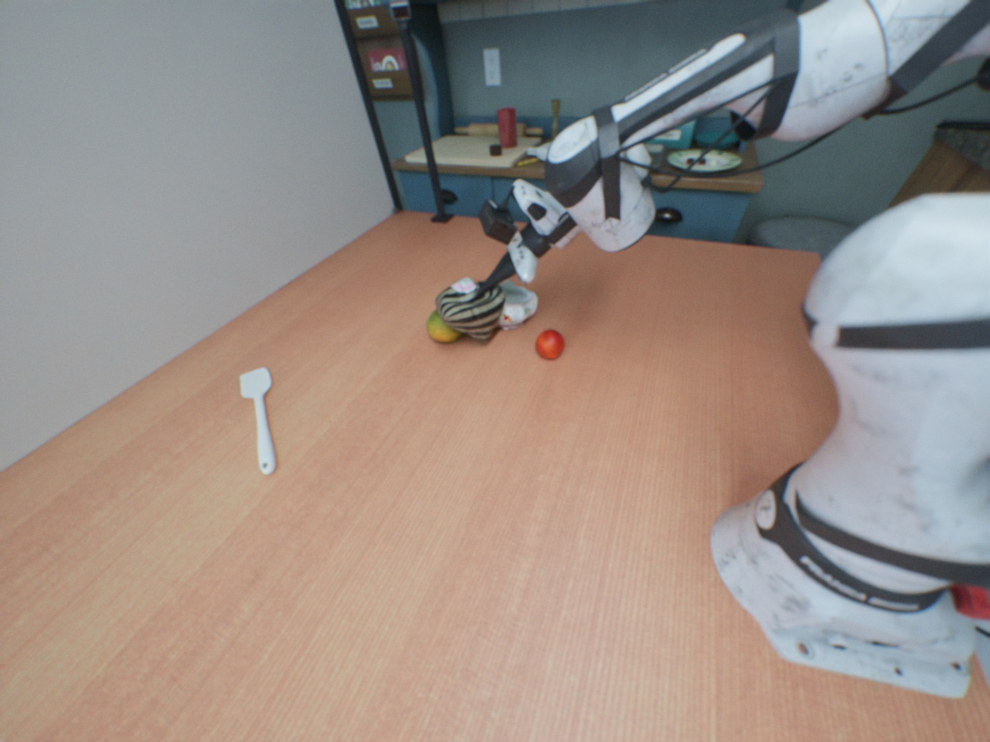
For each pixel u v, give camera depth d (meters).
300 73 0.835
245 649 0.372
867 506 0.233
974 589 0.258
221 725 0.332
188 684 0.355
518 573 0.406
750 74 0.324
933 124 1.032
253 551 0.444
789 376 0.586
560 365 0.642
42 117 0.515
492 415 0.571
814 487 0.275
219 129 0.715
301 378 0.666
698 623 0.361
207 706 0.342
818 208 1.272
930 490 0.198
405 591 0.401
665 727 0.311
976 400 0.163
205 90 0.680
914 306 0.165
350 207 1.060
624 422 0.544
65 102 0.531
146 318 0.679
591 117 0.397
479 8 1.252
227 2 0.679
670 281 0.813
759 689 0.324
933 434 0.182
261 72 0.760
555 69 1.299
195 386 0.670
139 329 0.674
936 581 0.232
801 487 0.291
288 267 0.923
